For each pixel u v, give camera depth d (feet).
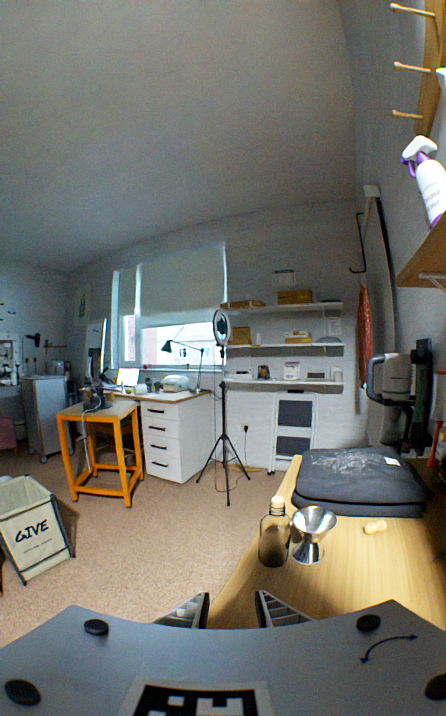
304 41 1.438
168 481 6.623
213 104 3.016
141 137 3.740
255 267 7.356
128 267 9.724
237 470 7.295
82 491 4.983
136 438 6.469
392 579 0.592
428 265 1.012
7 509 2.967
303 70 2.050
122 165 4.573
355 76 1.778
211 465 7.781
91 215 6.636
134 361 9.977
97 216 6.776
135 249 9.352
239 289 7.601
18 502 3.210
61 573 2.654
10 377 8.539
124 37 1.267
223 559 3.583
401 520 0.944
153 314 9.099
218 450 8.117
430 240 0.788
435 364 1.966
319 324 6.672
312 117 3.165
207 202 6.733
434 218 0.889
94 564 3.093
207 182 5.693
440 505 0.943
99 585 2.635
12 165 3.296
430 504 0.988
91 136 3.362
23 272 9.076
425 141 0.738
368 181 3.688
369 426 5.611
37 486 3.283
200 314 8.278
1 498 2.911
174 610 0.236
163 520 4.750
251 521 4.746
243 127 3.658
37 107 2.078
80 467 6.968
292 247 6.851
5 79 1.101
